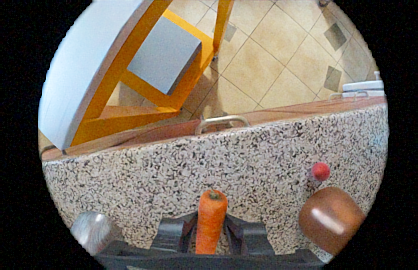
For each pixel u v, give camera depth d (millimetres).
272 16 999
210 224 156
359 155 193
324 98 1105
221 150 179
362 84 877
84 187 175
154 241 100
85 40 137
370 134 190
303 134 182
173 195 183
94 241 144
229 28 996
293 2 990
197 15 971
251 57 1032
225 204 160
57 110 145
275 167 186
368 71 1098
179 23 773
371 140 191
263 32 1012
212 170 181
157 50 693
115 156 172
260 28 1007
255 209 192
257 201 191
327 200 173
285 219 198
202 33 798
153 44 688
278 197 192
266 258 90
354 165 194
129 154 173
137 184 178
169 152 175
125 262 72
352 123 185
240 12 984
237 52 1023
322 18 1017
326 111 432
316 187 194
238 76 1045
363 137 189
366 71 1097
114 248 86
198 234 166
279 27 1013
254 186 188
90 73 143
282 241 204
